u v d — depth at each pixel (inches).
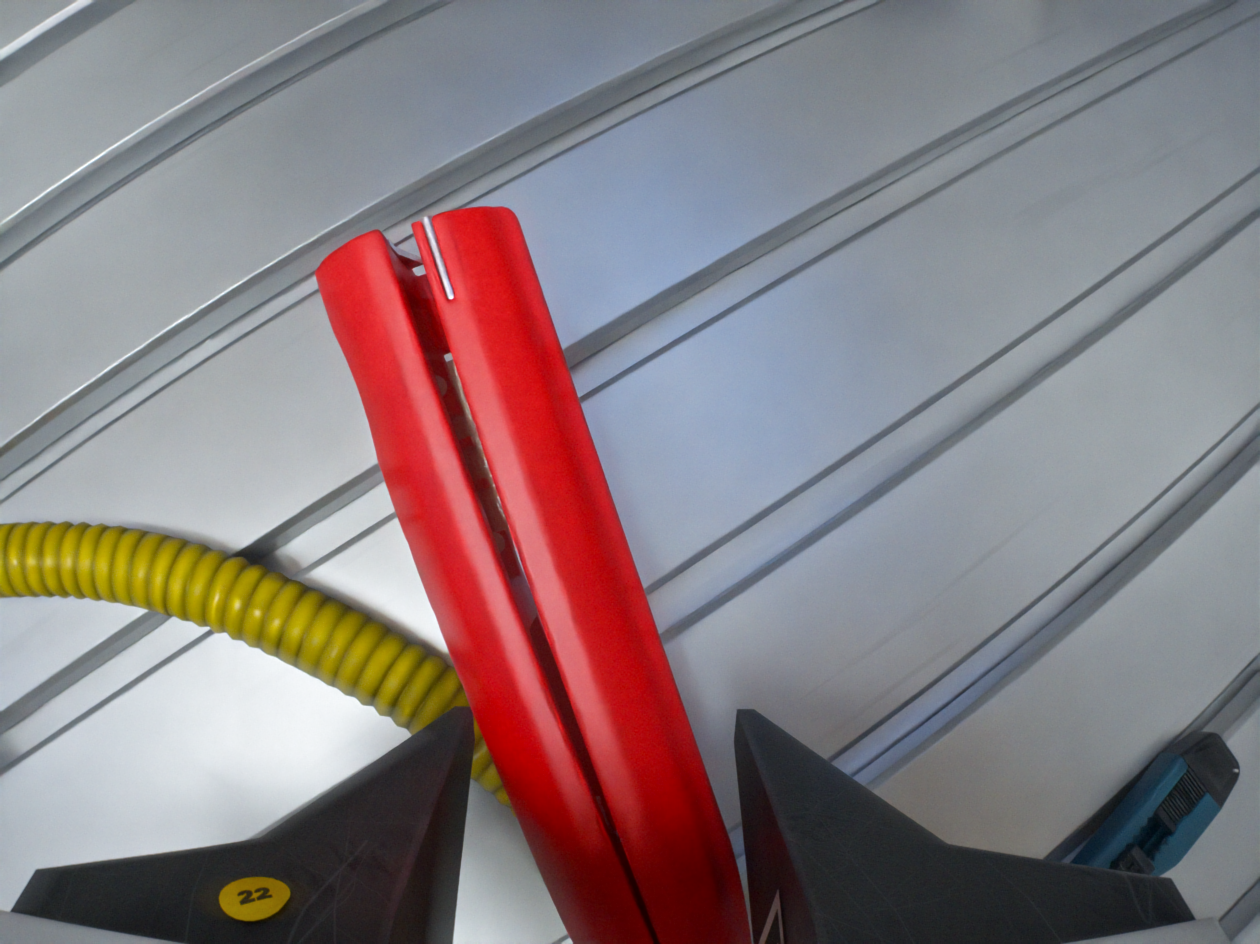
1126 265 8.08
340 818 3.78
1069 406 7.74
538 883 6.70
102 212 7.11
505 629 4.38
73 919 2.84
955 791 7.13
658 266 7.53
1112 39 8.49
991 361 7.76
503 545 5.11
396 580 6.94
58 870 3.06
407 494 4.49
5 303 6.90
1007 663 7.64
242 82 7.53
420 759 4.44
